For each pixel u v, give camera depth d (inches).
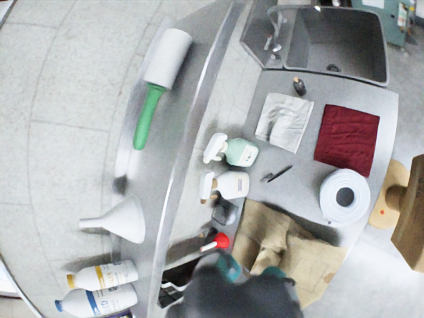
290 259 17.74
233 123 25.06
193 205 25.03
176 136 9.09
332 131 17.36
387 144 12.22
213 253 5.28
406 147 25.60
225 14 7.25
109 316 14.10
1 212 5.01
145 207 11.39
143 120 9.56
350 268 34.28
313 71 19.05
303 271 16.53
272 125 22.76
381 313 18.38
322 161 18.28
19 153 6.46
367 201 12.52
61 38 5.94
